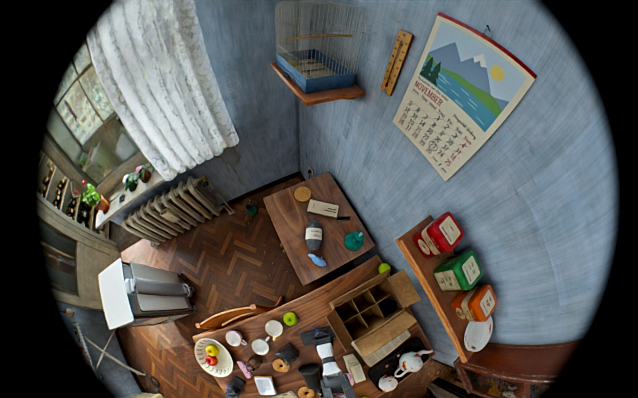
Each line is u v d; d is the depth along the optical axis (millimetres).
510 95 172
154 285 742
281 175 1864
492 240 328
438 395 780
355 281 873
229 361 562
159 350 836
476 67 206
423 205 547
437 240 386
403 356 645
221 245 1561
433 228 389
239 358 600
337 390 332
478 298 305
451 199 430
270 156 1532
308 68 601
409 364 577
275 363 603
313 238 846
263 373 579
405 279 663
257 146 1349
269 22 584
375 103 547
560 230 135
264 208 1798
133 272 600
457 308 363
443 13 181
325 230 956
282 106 1148
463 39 189
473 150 311
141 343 772
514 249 263
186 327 1093
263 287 1442
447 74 277
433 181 471
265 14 531
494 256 327
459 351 316
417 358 593
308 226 890
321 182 1091
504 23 88
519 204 236
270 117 1177
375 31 367
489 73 189
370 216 927
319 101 510
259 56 743
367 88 542
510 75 150
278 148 1501
